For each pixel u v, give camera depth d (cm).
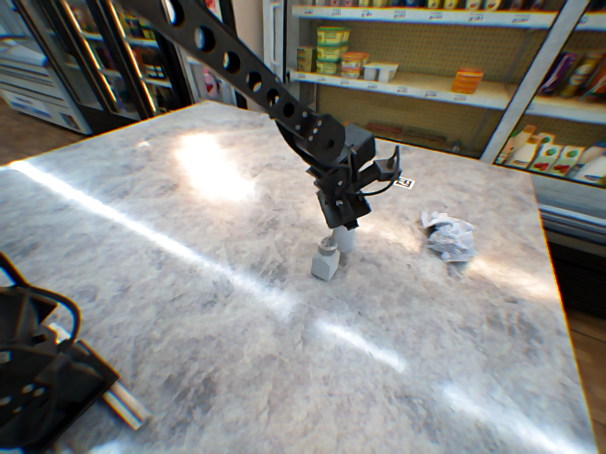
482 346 42.0
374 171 43.1
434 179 82.8
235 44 21.3
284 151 96.5
